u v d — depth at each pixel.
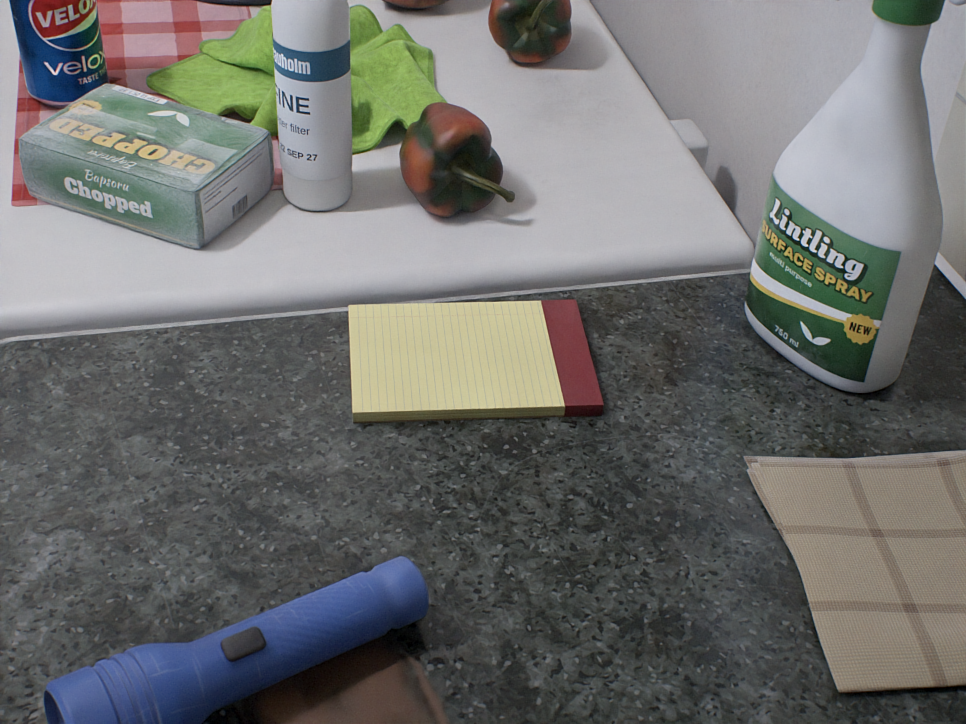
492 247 0.996
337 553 0.665
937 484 0.718
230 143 0.998
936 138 0.897
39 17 1.066
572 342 0.795
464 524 0.684
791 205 0.758
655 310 0.839
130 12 1.272
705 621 0.642
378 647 0.617
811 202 0.745
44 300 0.918
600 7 1.548
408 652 0.619
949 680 0.618
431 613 0.637
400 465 0.717
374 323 0.802
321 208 1.017
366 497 0.697
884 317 0.744
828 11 1.024
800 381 0.790
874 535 0.687
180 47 1.222
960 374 0.802
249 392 0.758
